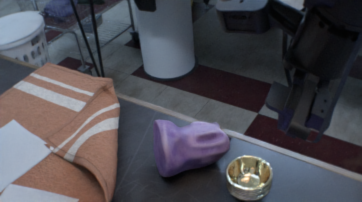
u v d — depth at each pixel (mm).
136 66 2653
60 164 679
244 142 684
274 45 2708
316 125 325
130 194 618
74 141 693
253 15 313
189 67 2491
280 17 322
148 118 761
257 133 2029
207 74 2496
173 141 585
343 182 591
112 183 593
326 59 306
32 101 839
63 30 2363
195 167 634
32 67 963
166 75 2457
